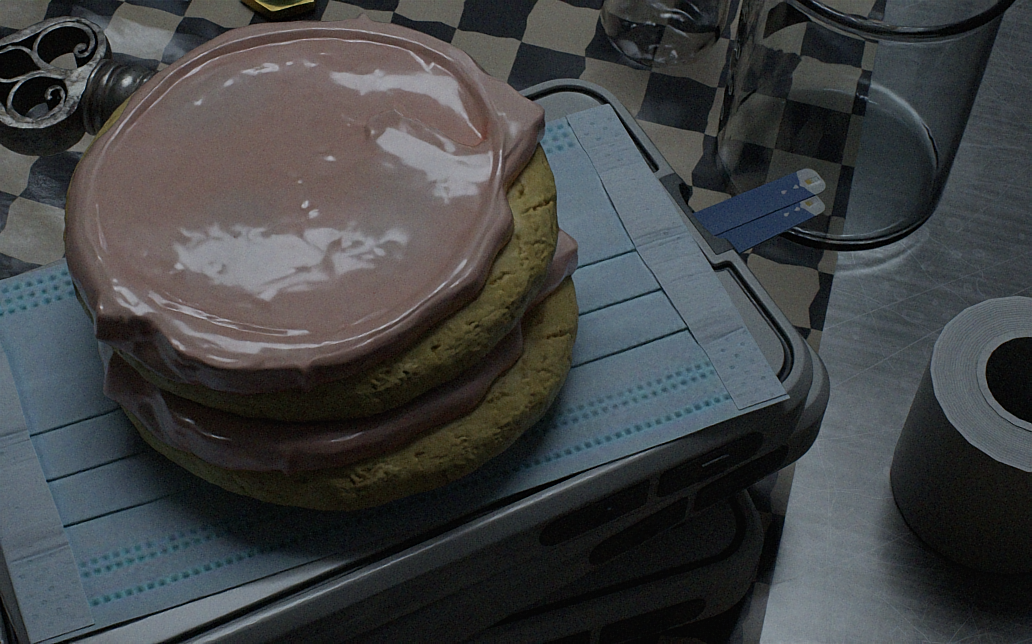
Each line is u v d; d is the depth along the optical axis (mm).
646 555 486
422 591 432
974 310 509
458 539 428
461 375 419
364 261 415
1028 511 492
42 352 456
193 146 439
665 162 497
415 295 408
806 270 577
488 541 431
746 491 502
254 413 410
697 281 468
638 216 481
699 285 468
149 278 415
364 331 402
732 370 454
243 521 429
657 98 618
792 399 454
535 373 430
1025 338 504
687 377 454
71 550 422
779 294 571
